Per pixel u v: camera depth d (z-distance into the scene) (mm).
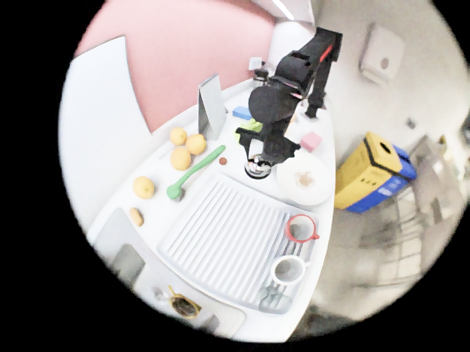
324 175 369
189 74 365
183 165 276
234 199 275
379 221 907
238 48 551
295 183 340
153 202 200
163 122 335
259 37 671
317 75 431
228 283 111
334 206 1096
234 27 436
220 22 351
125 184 189
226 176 325
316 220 251
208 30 329
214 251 162
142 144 256
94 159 89
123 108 167
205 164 315
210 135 432
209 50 393
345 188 877
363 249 670
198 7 225
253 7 447
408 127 706
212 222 218
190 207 227
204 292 81
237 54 571
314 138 470
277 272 142
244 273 141
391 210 1003
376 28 410
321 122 655
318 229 223
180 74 328
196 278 102
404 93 600
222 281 115
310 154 420
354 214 1022
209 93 346
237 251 174
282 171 358
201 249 161
